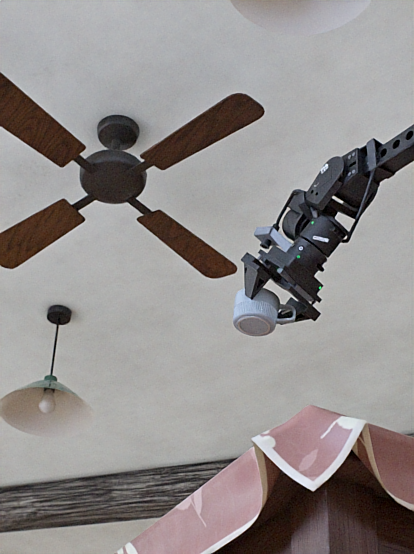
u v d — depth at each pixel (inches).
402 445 48.00
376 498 49.36
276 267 61.42
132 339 154.88
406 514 49.81
